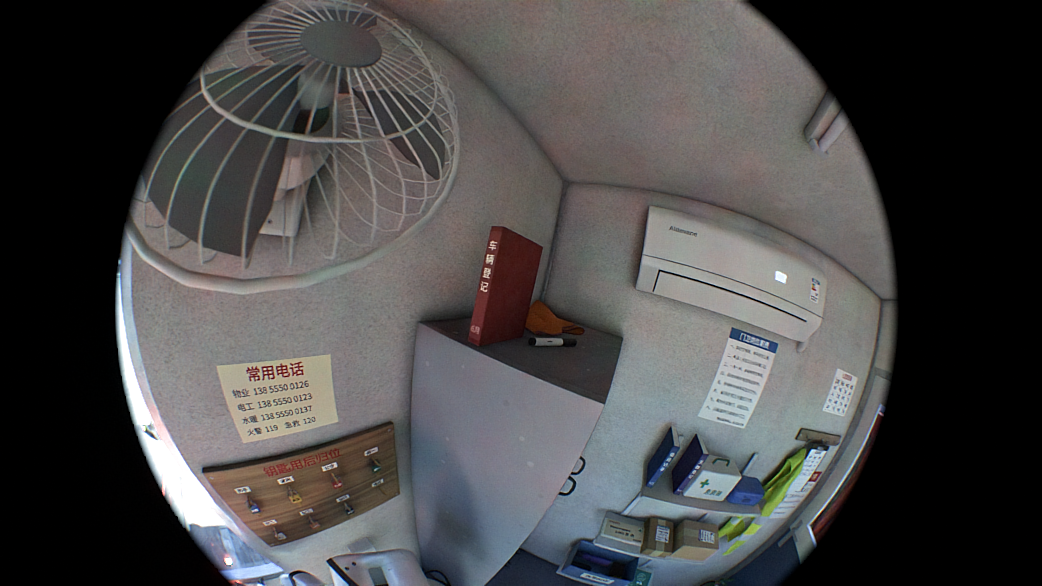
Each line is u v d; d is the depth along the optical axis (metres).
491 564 0.371
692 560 0.287
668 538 0.454
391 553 0.212
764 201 0.341
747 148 0.227
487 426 0.353
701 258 0.489
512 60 0.278
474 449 0.371
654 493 0.500
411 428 0.482
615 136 0.471
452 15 0.146
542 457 0.298
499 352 0.376
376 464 0.375
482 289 0.376
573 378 0.324
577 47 0.207
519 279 0.432
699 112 0.235
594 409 0.260
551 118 0.476
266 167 0.063
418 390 0.452
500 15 0.151
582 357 0.441
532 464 0.307
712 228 0.457
